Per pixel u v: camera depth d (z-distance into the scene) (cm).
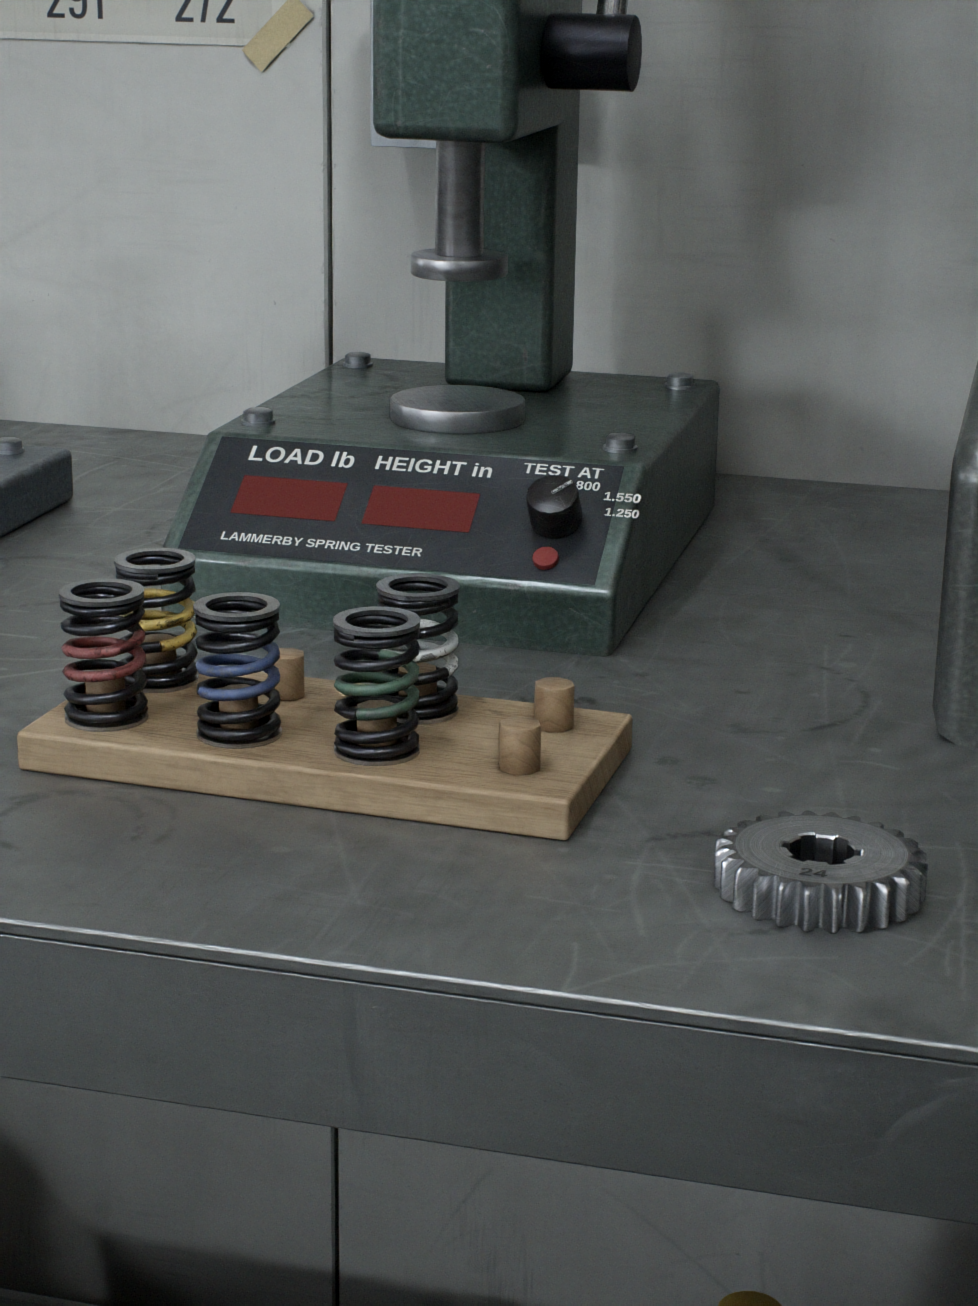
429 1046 71.1
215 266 141.8
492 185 116.8
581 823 82.2
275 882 76.8
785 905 73.6
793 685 97.5
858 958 71.8
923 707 95.1
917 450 133.8
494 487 104.7
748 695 96.2
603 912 74.9
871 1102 67.7
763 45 129.2
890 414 133.6
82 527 120.9
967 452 87.9
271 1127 160.0
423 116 105.4
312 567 103.4
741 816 83.1
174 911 74.4
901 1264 150.2
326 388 120.1
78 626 85.1
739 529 122.6
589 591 100.3
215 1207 163.3
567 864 78.6
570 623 100.9
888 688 97.4
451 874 77.7
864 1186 68.6
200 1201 163.5
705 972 70.7
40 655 99.9
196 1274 165.5
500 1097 71.0
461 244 109.2
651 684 97.4
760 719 93.3
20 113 142.2
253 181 139.5
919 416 133.2
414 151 136.3
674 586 111.8
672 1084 69.2
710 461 123.3
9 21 140.3
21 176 143.4
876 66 127.9
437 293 138.6
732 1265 153.6
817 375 134.0
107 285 144.1
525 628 101.5
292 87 137.1
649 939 72.9
